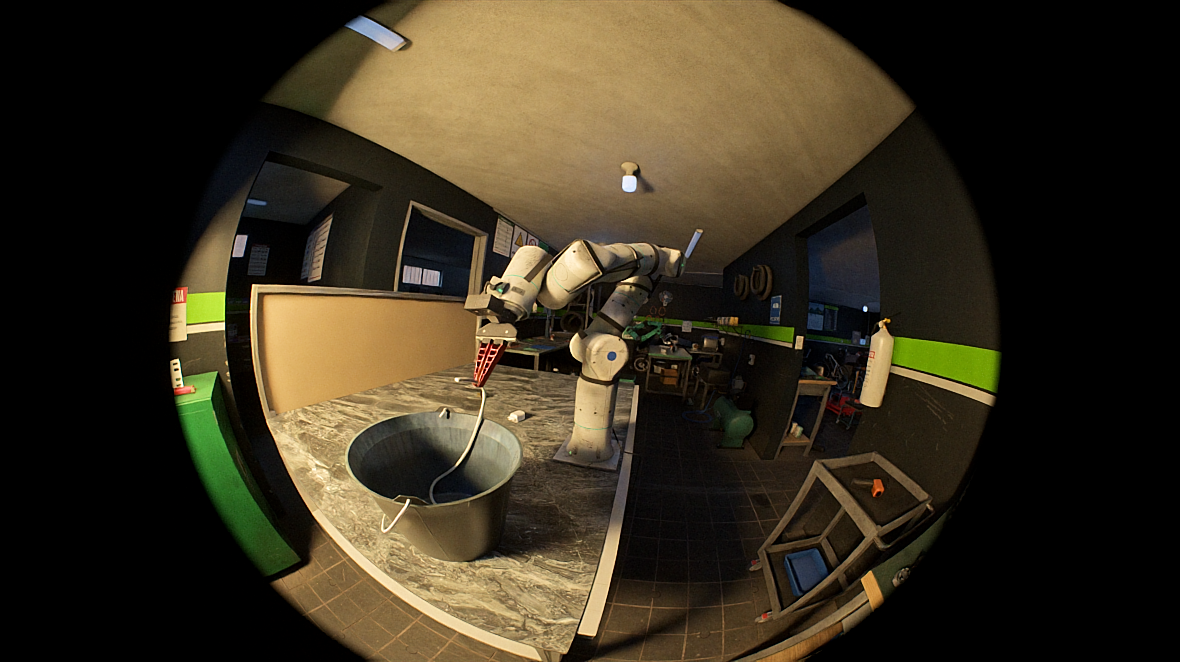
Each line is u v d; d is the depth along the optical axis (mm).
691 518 1166
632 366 5463
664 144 1106
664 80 587
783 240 1788
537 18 247
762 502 1188
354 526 249
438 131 928
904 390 449
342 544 381
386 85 402
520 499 516
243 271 857
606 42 396
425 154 1143
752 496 1282
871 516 232
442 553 258
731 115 706
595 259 514
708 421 2754
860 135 344
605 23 285
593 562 331
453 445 494
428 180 1399
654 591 634
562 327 4185
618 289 815
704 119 801
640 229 2734
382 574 354
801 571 416
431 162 1262
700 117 794
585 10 214
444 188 1581
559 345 2916
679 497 1398
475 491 487
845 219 1186
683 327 6310
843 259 1989
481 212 2106
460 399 1143
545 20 263
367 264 1135
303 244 1651
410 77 420
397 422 423
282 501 413
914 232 326
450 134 985
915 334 413
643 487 1540
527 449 775
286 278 1586
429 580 207
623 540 1018
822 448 1616
